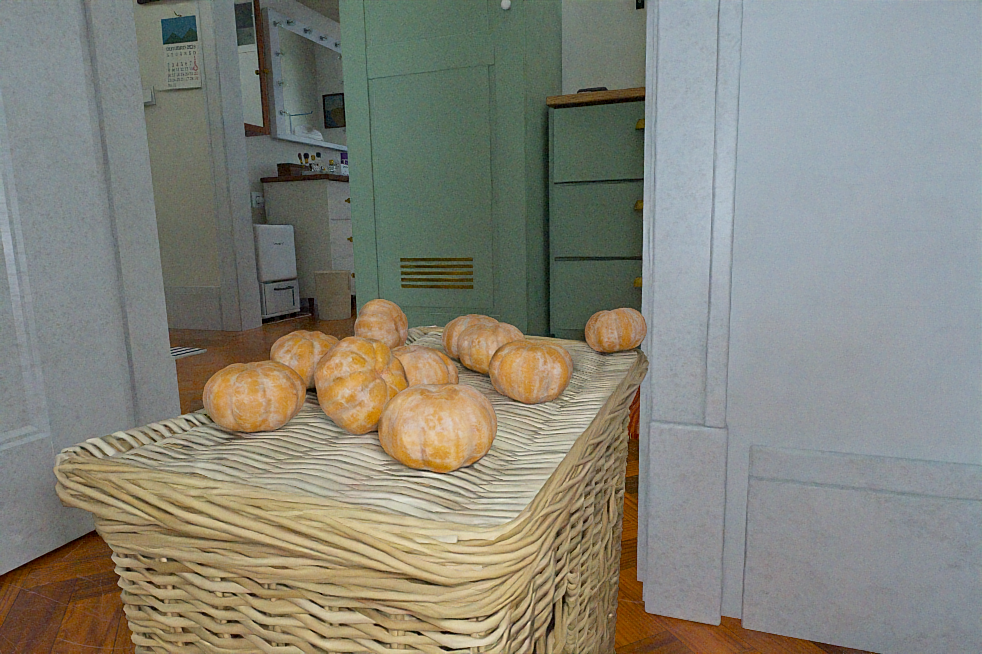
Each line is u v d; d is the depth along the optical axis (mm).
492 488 310
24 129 826
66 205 882
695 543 686
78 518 916
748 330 654
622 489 598
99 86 960
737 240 644
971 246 576
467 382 509
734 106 603
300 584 290
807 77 599
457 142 1928
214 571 316
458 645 272
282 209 3482
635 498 1027
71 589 796
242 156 2903
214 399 364
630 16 2139
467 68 1879
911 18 564
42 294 855
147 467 330
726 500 691
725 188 618
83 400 916
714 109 617
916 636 630
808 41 594
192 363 2206
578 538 418
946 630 619
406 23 1922
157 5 2811
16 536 835
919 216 586
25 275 835
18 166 820
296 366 470
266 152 3557
